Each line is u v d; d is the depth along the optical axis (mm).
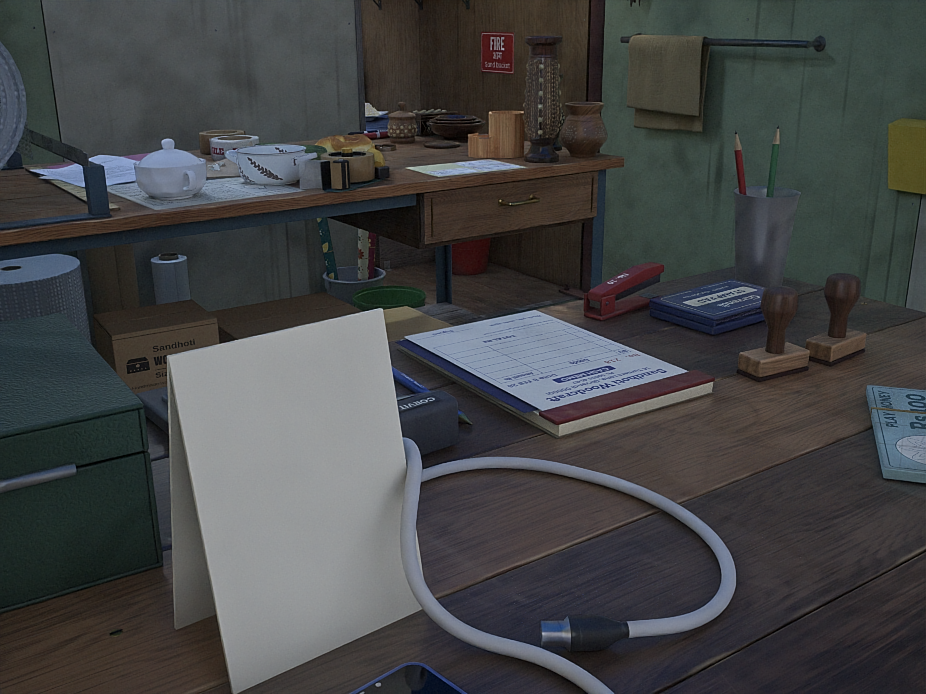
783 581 480
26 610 462
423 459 614
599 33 3718
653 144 3607
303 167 1964
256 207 1791
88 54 2738
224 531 397
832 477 585
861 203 2952
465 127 2547
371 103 5236
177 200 1799
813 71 2999
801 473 590
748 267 965
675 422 664
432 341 795
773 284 966
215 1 2898
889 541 514
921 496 561
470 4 4352
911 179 2771
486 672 416
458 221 2073
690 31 3362
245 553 403
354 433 432
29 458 445
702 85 3296
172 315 1911
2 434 436
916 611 454
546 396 680
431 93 4745
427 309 2904
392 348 815
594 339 796
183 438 385
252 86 3031
